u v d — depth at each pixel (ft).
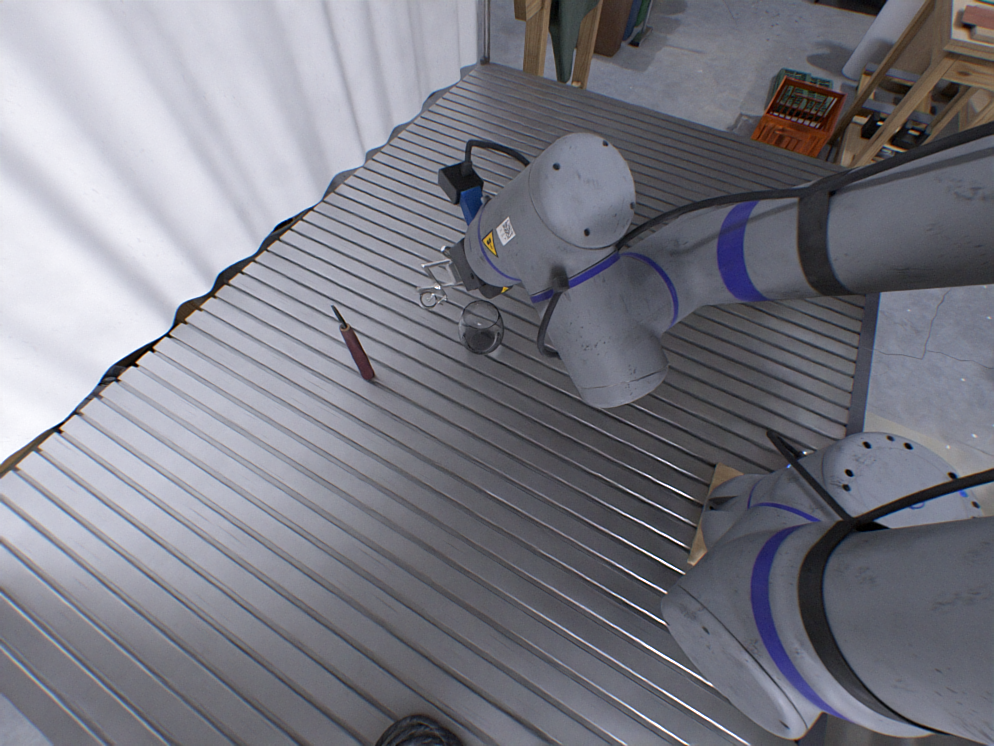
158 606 2.135
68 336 2.520
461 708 1.951
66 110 2.067
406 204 3.653
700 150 4.102
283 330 2.980
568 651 2.067
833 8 11.513
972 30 4.830
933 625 0.818
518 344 2.952
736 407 2.737
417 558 2.263
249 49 2.649
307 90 3.216
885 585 0.930
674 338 2.998
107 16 2.042
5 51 1.821
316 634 2.085
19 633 2.070
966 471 5.127
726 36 10.620
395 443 2.621
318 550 2.275
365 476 2.495
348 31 3.247
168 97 2.407
